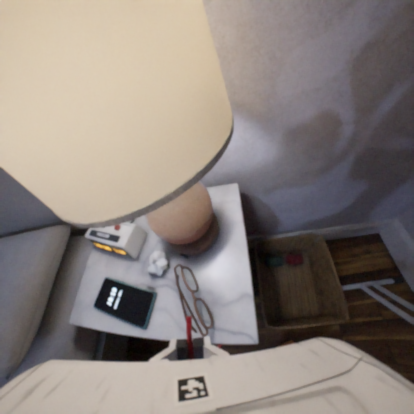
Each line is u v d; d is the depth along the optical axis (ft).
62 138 0.219
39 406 0.178
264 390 0.191
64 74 0.171
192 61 0.263
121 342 1.735
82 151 0.242
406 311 1.840
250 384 0.206
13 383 0.211
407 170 1.322
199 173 0.384
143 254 1.250
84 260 1.685
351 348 0.233
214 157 0.400
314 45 0.667
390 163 1.265
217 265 1.070
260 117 1.021
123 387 0.206
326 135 1.096
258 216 2.109
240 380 0.216
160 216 0.783
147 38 0.196
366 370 0.188
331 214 2.060
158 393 0.198
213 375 0.233
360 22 0.590
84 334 1.396
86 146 0.239
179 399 0.186
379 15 0.576
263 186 1.607
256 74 0.808
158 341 2.455
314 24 0.603
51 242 1.498
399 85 0.770
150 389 0.205
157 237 1.309
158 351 2.366
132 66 0.204
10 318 1.055
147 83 0.227
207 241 1.095
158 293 1.052
